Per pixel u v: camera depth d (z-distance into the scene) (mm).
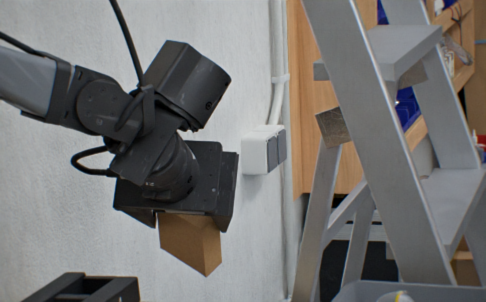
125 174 1187
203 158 1288
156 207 1281
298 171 2949
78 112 1133
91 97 1138
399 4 1905
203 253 1360
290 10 2853
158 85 1188
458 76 4310
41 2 1662
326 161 1554
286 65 2779
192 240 1363
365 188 1889
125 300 1514
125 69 1950
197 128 1216
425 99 1923
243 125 2557
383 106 1494
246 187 2586
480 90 4802
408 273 1527
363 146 1511
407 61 1591
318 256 1584
